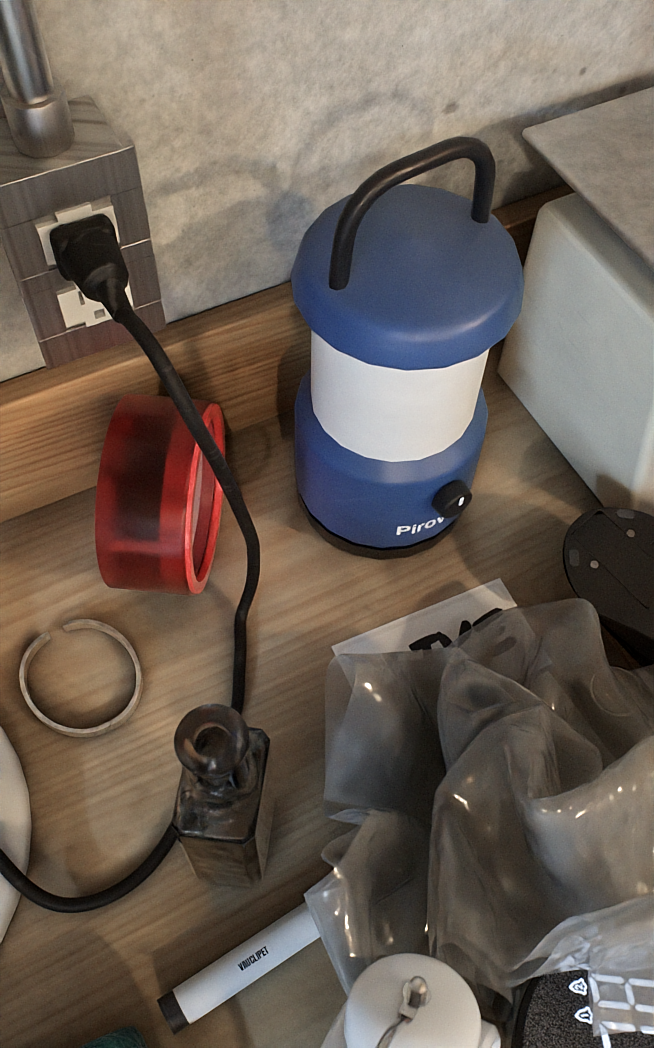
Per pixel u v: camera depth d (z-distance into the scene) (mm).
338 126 499
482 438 531
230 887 482
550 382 603
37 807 501
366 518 544
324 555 585
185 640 553
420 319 420
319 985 459
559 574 581
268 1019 451
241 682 533
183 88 439
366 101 495
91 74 413
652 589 535
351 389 471
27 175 389
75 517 596
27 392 522
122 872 485
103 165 396
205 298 551
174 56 425
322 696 537
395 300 424
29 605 563
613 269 511
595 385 560
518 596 573
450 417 489
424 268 431
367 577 578
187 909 476
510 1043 448
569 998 408
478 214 449
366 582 576
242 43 436
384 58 479
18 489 575
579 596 534
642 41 556
